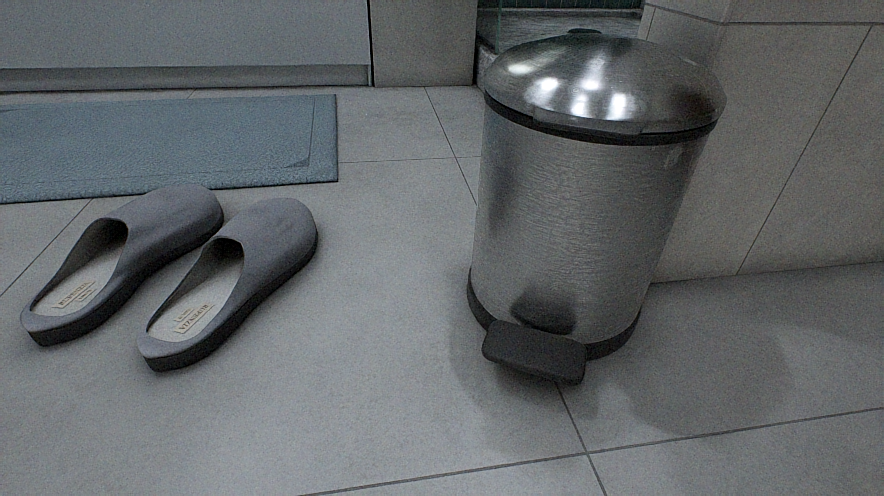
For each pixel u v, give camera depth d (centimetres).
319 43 112.2
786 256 57.5
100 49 105.3
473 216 68.2
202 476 35.2
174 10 103.2
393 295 53.1
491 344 41.5
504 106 35.3
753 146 46.3
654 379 44.2
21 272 54.7
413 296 53.1
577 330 42.9
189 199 59.4
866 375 45.3
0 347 45.1
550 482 35.6
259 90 116.0
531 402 41.6
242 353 45.4
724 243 54.2
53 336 44.8
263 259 50.3
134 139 86.1
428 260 58.9
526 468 36.5
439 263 58.4
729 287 56.1
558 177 34.4
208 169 76.6
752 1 37.4
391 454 37.1
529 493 34.9
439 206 70.4
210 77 115.2
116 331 47.3
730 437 39.3
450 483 35.3
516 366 40.0
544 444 38.2
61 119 93.4
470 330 48.8
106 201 68.8
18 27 100.3
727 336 49.2
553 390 42.8
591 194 34.3
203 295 49.2
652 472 36.5
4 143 82.9
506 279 42.9
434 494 34.6
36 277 54.0
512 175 37.2
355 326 48.9
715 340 48.6
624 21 177.0
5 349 45.0
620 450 38.0
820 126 46.2
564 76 32.2
